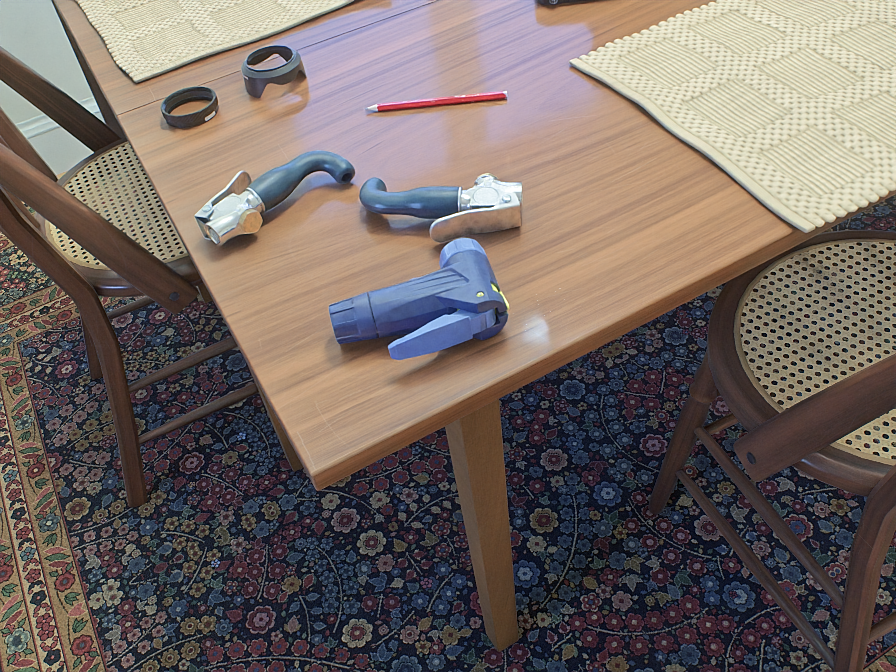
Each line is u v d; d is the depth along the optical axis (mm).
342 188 810
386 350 658
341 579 1342
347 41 1017
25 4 1961
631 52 919
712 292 1691
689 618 1237
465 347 651
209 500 1473
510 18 1014
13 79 1315
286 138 882
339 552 1376
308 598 1325
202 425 1592
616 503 1384
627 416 1502
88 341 1636
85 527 1460
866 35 901
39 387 1707
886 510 828
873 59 867
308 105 923
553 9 1018
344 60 985
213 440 1564
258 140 885
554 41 964
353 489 1458
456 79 928
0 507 1508
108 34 1089
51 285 1929
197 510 1461
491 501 957
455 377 632
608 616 1253
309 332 680
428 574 1333
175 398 1647
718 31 934
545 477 1433
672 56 909
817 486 1364
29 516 1488
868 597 923
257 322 695
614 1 1017
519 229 741
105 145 1474
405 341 622
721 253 694
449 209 735
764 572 1124
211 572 1375
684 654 1201
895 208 1807
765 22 936
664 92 853
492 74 927
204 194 828
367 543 1382
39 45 2030
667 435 1465
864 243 1090
